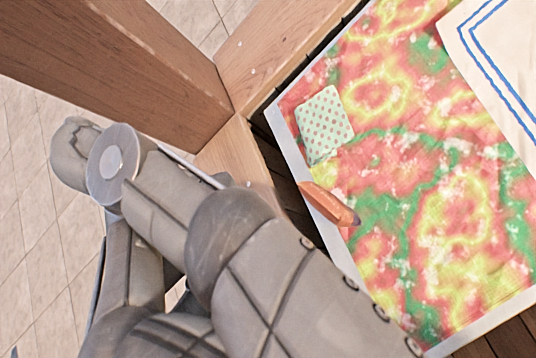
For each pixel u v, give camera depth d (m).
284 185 0.827
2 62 0.389
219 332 0.062
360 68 0.609
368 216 0.567
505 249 0.470
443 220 0.512
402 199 0.544
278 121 0.679
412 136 0.550
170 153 0.092
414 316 0.513
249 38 0.719
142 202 0.079
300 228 0.755
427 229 0.521
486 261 0.479
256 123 0.813
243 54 0.721
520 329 1.197
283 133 0.669
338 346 0.052
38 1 0.363
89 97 0.486
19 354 2.642
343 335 0.053
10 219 2.992
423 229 0.523
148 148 0.089
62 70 0.434
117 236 0.101
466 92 0.521
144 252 0.092
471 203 0.497
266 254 0.064
